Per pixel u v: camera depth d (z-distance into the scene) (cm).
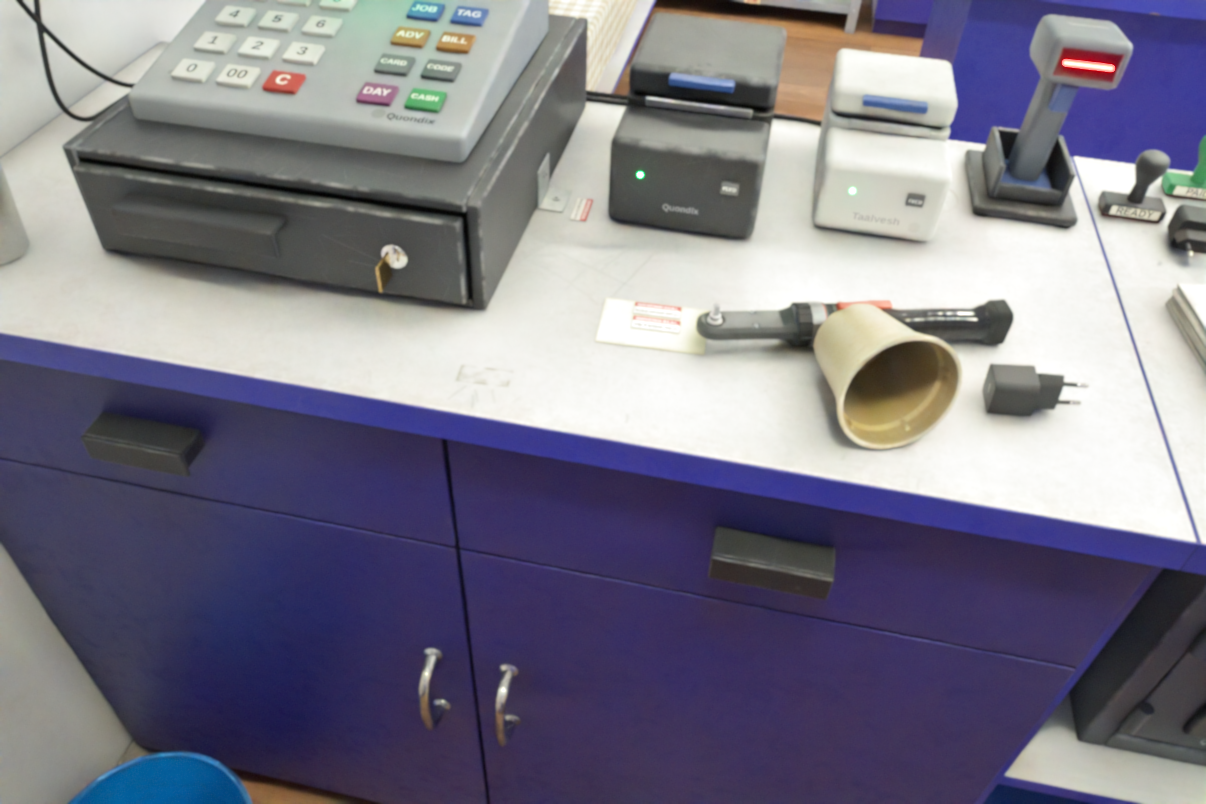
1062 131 204.1
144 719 128.8
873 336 65.1
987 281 83.7
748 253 85.6
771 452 67.2
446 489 78.9
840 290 81.9
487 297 77.2
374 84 77.1
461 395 70.5
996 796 133.0
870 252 86.4
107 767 130.4
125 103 80.7
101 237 79.5
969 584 73.2
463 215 82.5
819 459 66.9
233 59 80.0
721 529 74.3
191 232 73.5
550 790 116.3
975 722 86.2
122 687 122.7
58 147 95.4
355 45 81.1
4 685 107.3
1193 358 76.7
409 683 104.5
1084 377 74.5
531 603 88.1
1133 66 191.9
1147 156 88.4
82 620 111.4
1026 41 193.1
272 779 140.8
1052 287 83.4
